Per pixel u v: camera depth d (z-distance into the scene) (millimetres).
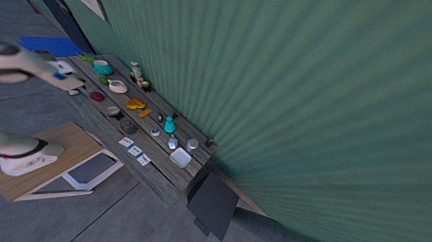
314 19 275
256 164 823
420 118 270
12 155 523
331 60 299
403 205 404
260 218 698
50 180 620
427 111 262
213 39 454
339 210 614
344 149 418
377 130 328
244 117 609
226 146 924
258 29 354
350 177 463
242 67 465
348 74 298
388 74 263
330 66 304
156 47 717
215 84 596
